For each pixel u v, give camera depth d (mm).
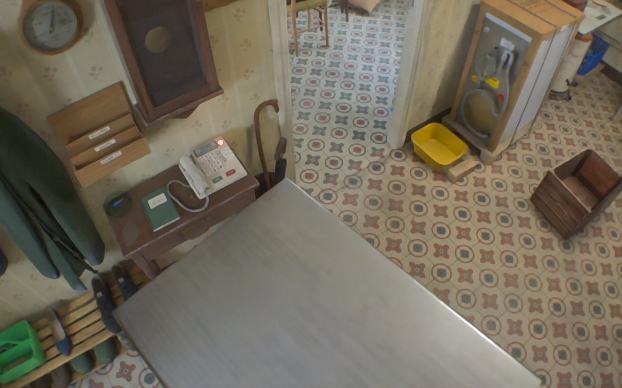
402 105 2380
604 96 3122
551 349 1805
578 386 1668
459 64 2434
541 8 1990
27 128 999
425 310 1105
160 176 1541
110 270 1766
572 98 3078
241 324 1090
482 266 2127
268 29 1420
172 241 1454
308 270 1193
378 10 3937
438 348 1034
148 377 1774
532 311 1944
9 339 1396
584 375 1699
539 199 2315
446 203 2400
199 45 1154
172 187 1505
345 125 2830
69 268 1348
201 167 1510
